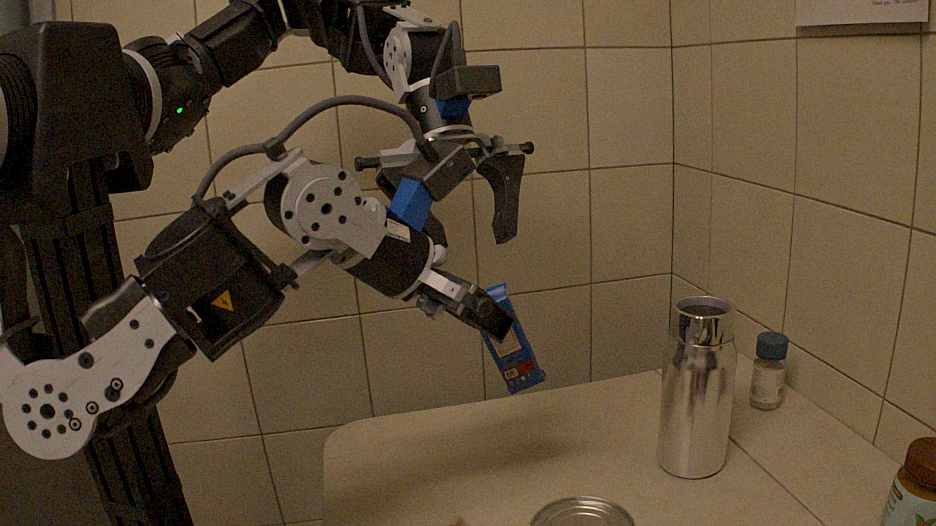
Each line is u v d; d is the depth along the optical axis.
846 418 0.666
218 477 1.020
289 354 0.987
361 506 0.613
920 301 0.541
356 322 0.996
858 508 0.521
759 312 0.838
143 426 0.531
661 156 1.027
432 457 0.696
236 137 0.879
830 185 0.662
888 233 0.579
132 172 0.529
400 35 0.554
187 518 0.586
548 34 0.932
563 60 0.949
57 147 0.402
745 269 0.863
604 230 1.042
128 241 0.883
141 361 0.331
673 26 0.959
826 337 0.697
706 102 0.904
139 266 0.358
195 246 0.346
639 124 1.003
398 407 1.053
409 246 0.439
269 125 0.885
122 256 0.886
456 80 0.484
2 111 0.349
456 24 0.497
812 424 0.679
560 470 0.654
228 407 0.989
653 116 1.005
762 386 0.715
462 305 0.440
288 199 0.379
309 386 1.009
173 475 0.570
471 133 0.564
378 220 0.422
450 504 0.610
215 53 0.592
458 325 1.034
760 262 0.824
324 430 1.036
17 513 0.664
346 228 0.401
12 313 0.326
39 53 0.379
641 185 1.034
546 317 1.063
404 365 1.033
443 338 1.035
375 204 0.437
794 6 0.667
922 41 0.488
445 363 1.048
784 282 0.774
